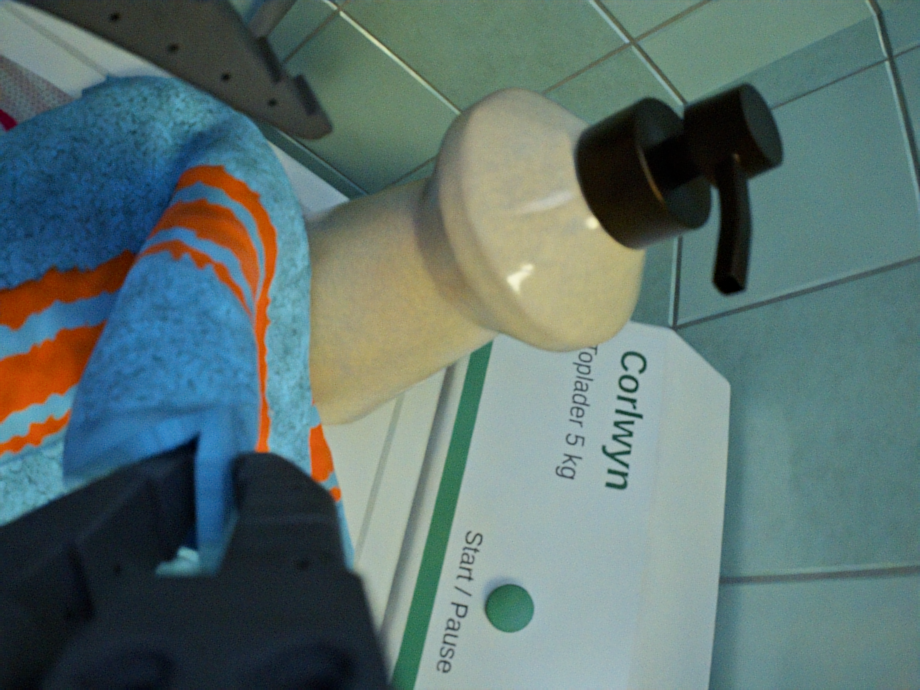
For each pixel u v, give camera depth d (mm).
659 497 289
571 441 298
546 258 155
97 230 183
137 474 97
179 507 104
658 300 437
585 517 282
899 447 283
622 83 509
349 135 623
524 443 297
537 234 154
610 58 494
